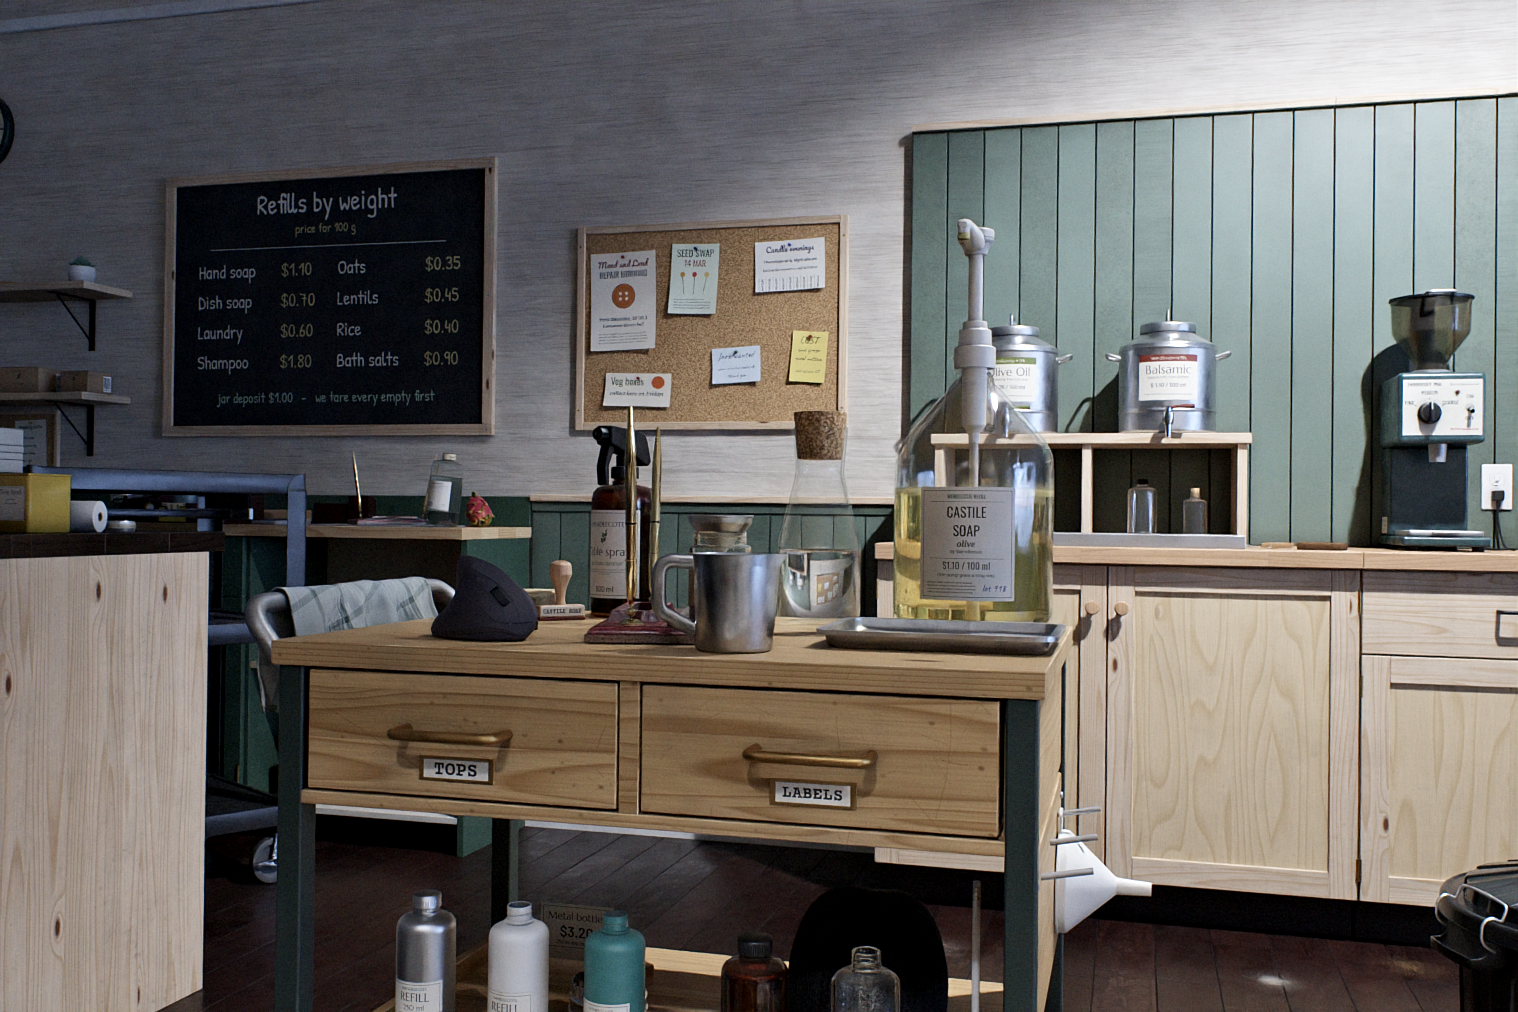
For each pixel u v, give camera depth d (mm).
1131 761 3201
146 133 4569
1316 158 3560
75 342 4636
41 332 4674
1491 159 3450
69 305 4644
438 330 4257
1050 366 3540
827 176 3945
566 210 4161
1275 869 3114
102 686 2446
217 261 4474
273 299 4417
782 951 2989
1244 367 3601
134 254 4576
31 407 4681
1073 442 3461
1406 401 3207
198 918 2703
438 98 4281
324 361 4364
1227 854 3149
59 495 2411
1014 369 3507
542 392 4175
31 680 2288
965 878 3375
